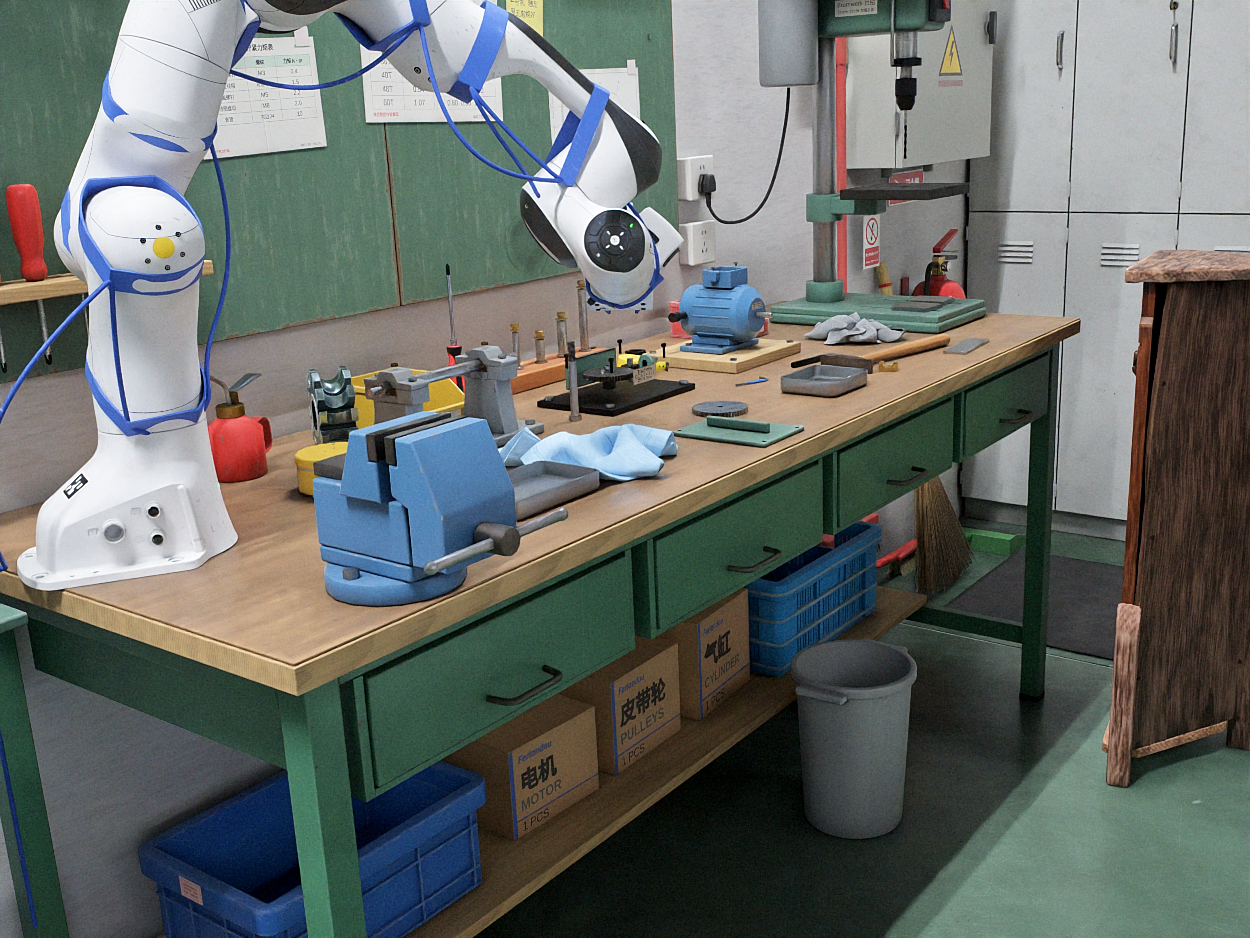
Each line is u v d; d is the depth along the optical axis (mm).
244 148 1784
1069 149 3574
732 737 2335
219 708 1362
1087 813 2373
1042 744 2631
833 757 2281
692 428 1842
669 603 1611
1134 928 2044
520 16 2180
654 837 2359
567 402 2024
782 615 2518
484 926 1846
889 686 2228
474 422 1231
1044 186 3639
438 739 1309
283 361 1923
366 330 2043
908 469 2121
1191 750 2581
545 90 2255
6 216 1537
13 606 1464
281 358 1920
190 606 1261
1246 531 2451
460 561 1154
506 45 1440
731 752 2655
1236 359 2345
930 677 2956
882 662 2401
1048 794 2443
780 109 2929
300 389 1955
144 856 1717
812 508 1876
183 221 1268
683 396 2076
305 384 1961
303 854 1230
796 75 2515
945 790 2474
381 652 1194
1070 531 3874
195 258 1282
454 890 1867
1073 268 3645
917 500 3424
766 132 2895
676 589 1620
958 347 2349
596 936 2084
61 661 1546
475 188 2149
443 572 1182
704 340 2349
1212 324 2304
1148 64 3403
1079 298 3655
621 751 2219
